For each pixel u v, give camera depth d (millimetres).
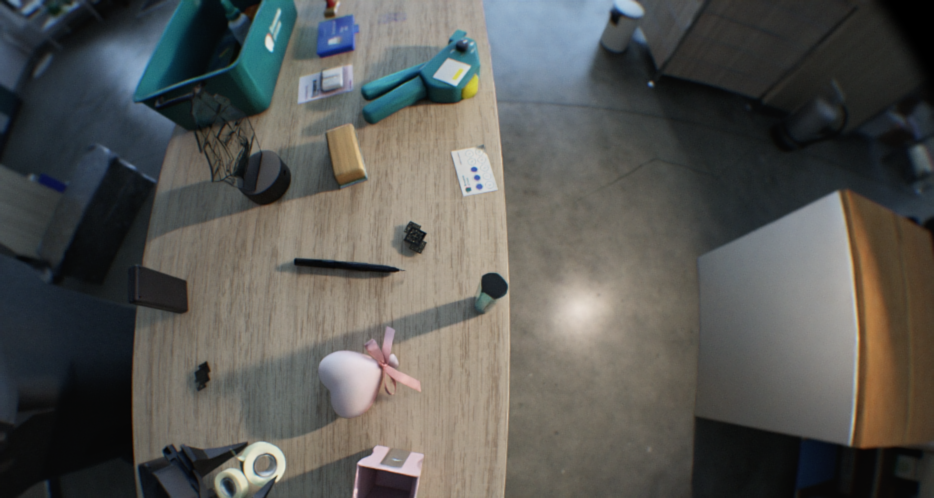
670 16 1014
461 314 468
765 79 1013
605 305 1331
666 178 1321
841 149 1124
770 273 833
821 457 971
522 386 1356
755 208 1235
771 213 1217
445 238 479
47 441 770
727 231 1258
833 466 949
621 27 1222
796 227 700
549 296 1368
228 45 559
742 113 1264
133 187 1608
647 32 1233
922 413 401
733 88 1163
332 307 494
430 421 462
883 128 839
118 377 1008
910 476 492
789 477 1106
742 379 957
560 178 1396
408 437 465
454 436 456
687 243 1289
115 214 1591
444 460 456
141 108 1840
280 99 543
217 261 530
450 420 459
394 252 487
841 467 934
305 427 486
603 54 1406
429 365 469
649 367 1283
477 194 477
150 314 544
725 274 1083
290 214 516
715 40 935
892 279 457
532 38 1468
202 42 546
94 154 1421
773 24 715
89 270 1603
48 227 1441
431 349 470
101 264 1666
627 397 1288
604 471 1277
